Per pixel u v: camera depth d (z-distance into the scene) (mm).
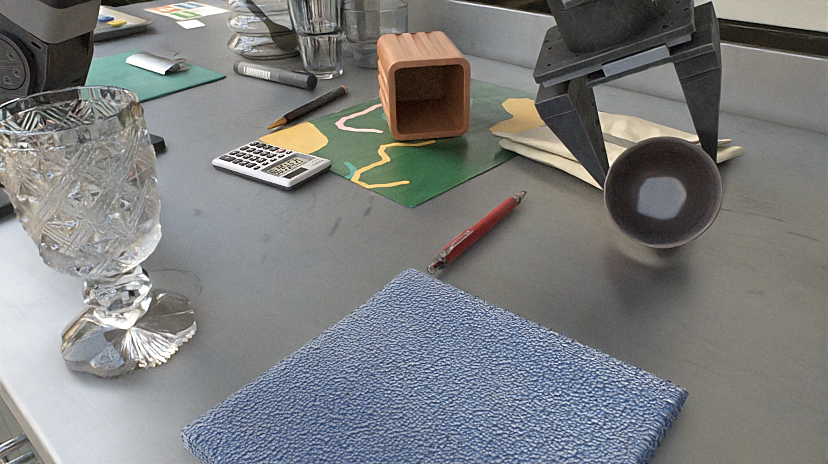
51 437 332
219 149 654
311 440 311
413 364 355
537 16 832
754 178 564
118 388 361
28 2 492
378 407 330
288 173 574
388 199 549
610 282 436
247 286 443
